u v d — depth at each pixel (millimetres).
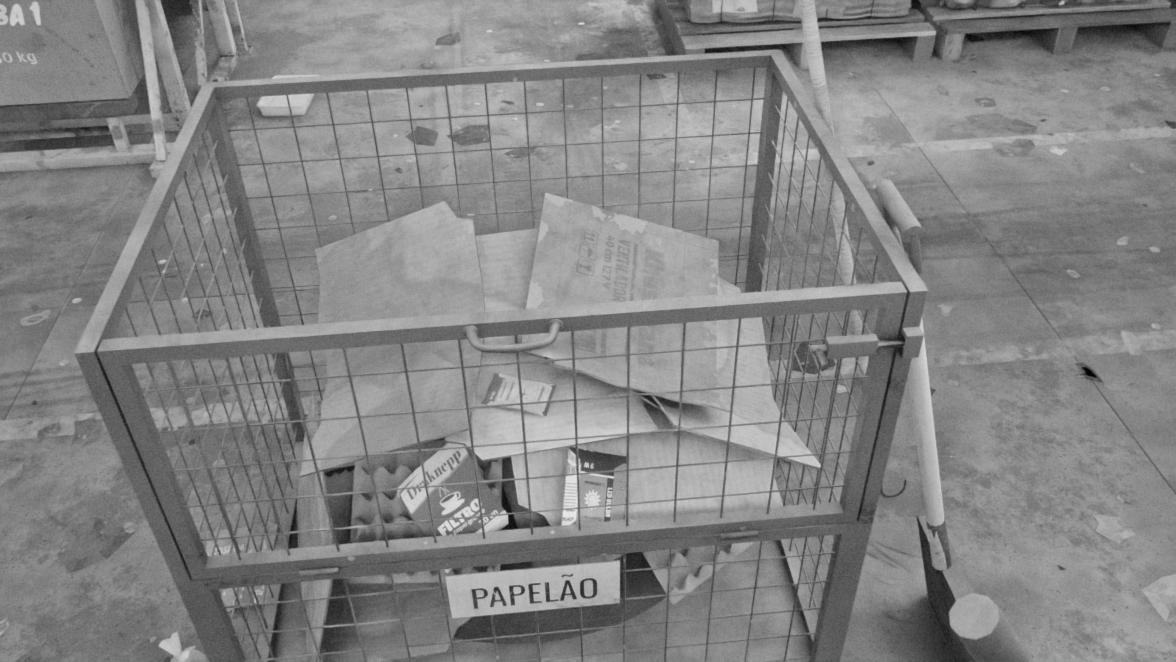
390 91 4274
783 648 1963
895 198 1403
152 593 2254
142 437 1357
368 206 3542
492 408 1702
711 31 4393
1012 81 4235
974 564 2273
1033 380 2757
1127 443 2562
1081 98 4098
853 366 2816
